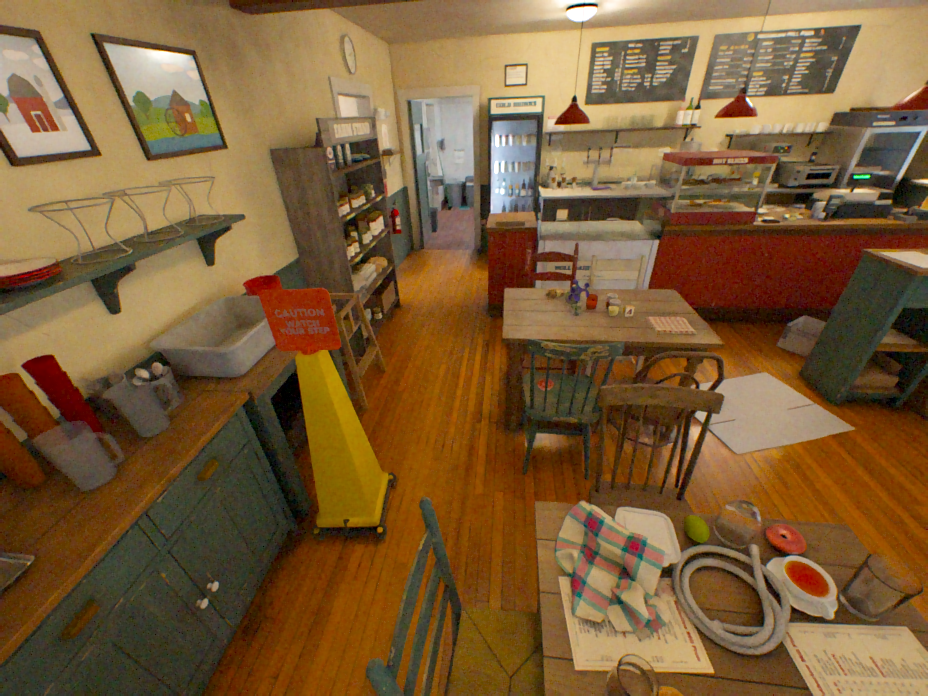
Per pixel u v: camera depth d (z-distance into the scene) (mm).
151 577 1136
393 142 5020
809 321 3235
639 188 3322
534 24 4065
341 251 2771
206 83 1910
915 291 2148
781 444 2325
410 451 2403
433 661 967
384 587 1711
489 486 2153
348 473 1712
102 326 1471
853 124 4267
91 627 971
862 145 4184
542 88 4753
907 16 4046
